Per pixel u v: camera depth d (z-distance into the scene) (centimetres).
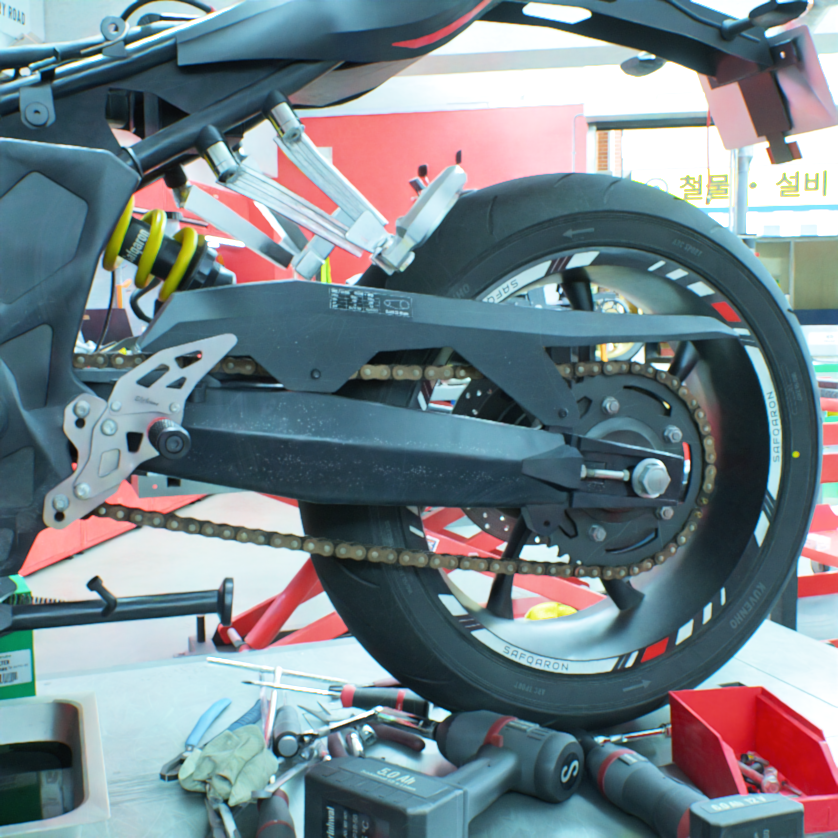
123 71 91.0
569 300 119.3
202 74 93.5
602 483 105.8
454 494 100.4
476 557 107.6
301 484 95.6
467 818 91.3
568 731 112.9
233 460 93.7
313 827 92.0
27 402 86.9
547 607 153.6
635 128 837.5
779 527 122.0
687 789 94.6
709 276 115.7
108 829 100.1
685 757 110.1
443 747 110.2
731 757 99.9
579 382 109.3
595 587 456.2
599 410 109.8
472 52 500.4
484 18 117.0
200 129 91.5
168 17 96.9
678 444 113.4
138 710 130.1
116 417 87.0
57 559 499.2
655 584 126.9
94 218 86.8
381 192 885.6
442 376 103.0
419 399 106.3
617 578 111.8
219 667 145.7
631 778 99.6
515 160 862.8
